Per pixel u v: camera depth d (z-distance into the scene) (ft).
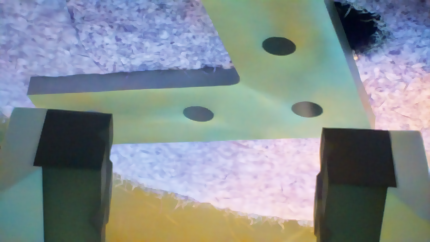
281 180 0.844
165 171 0.853
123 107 0.760
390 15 0.665
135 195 1.054
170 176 0.857
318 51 0.681
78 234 0.599
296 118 0.746
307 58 0.689
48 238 0.600
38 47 0.739
